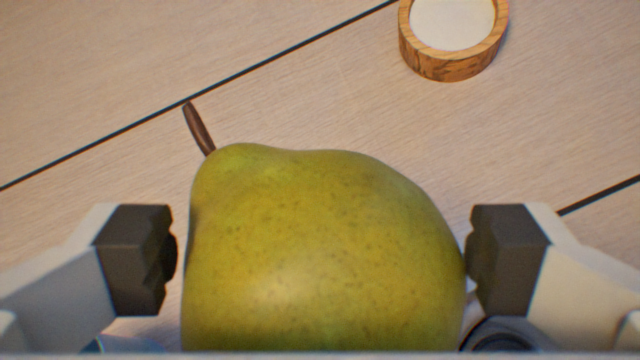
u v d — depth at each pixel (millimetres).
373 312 81
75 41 506
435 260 90
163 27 490
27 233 450
